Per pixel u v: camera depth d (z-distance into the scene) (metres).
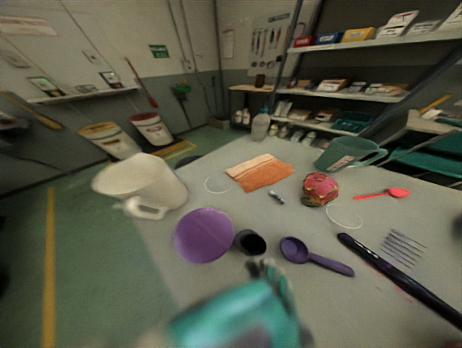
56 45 0.993
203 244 0.169
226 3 1.392
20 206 1.267
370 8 0.900
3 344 0.620
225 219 0.196
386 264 0.198
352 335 0.160
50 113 1.199
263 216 0.287
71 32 0.998
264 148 0.506
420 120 0.919
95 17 1.028
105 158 1.780
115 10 1.067
